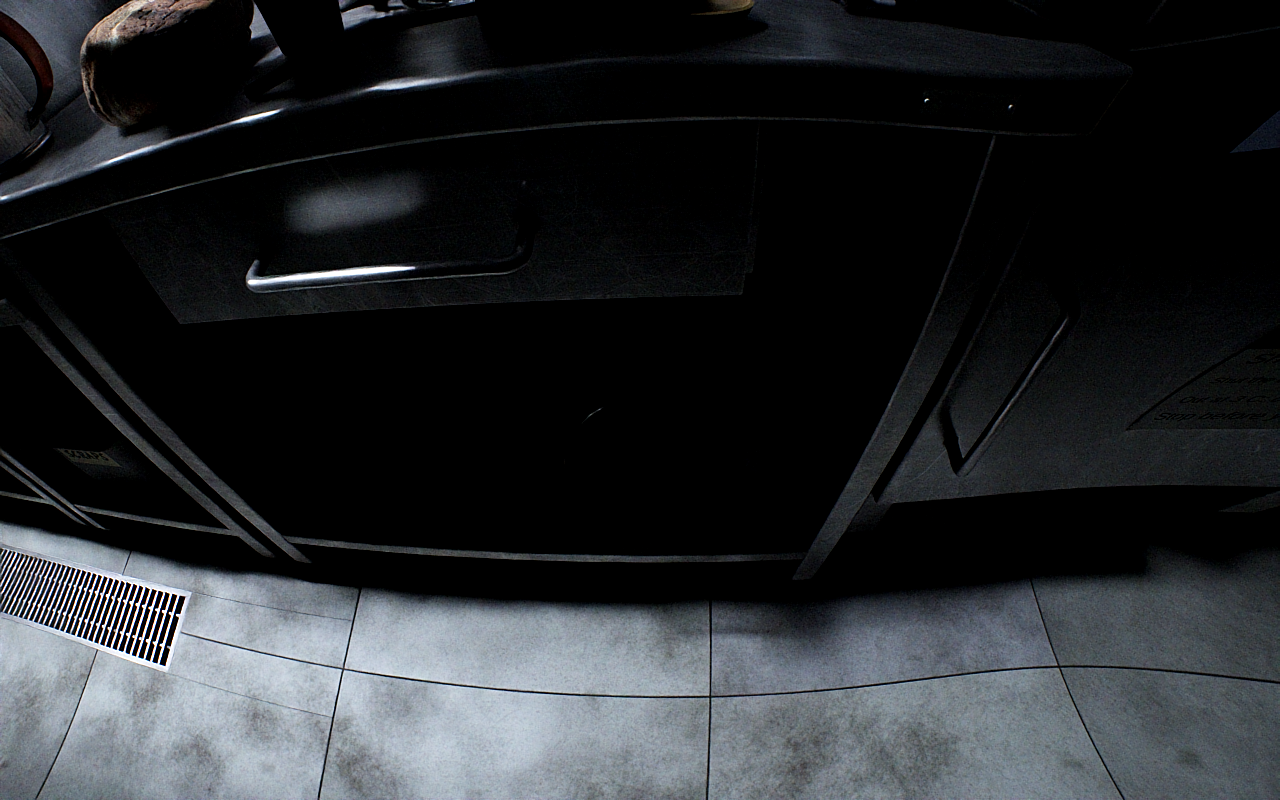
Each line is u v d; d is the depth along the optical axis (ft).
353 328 3.990
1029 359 1.536
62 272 1.681
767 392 3.145
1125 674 2.230
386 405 3.520
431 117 1.049
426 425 3.326
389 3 1.453
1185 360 1.441
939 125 0.901
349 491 3.120
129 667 3.149
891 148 1.983
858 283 2.543
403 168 1.205
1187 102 0.906
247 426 3.597
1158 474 1.978
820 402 3.248
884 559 2.926
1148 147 0.978
